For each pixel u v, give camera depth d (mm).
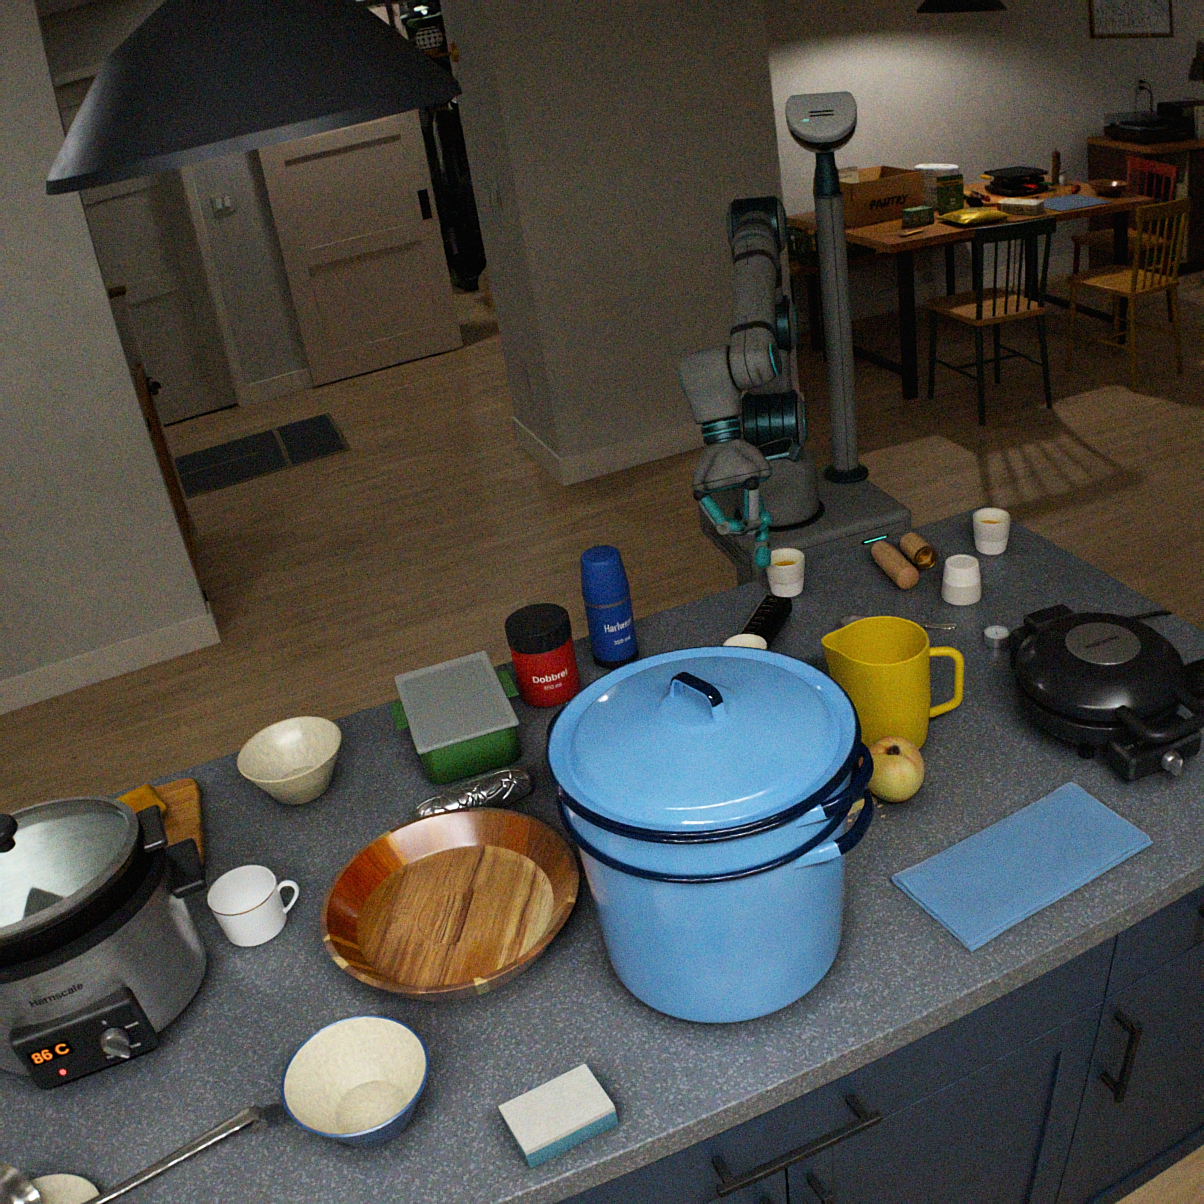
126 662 3869
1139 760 1322
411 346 6598
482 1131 1069
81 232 3218
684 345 4649
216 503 5156
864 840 1351
